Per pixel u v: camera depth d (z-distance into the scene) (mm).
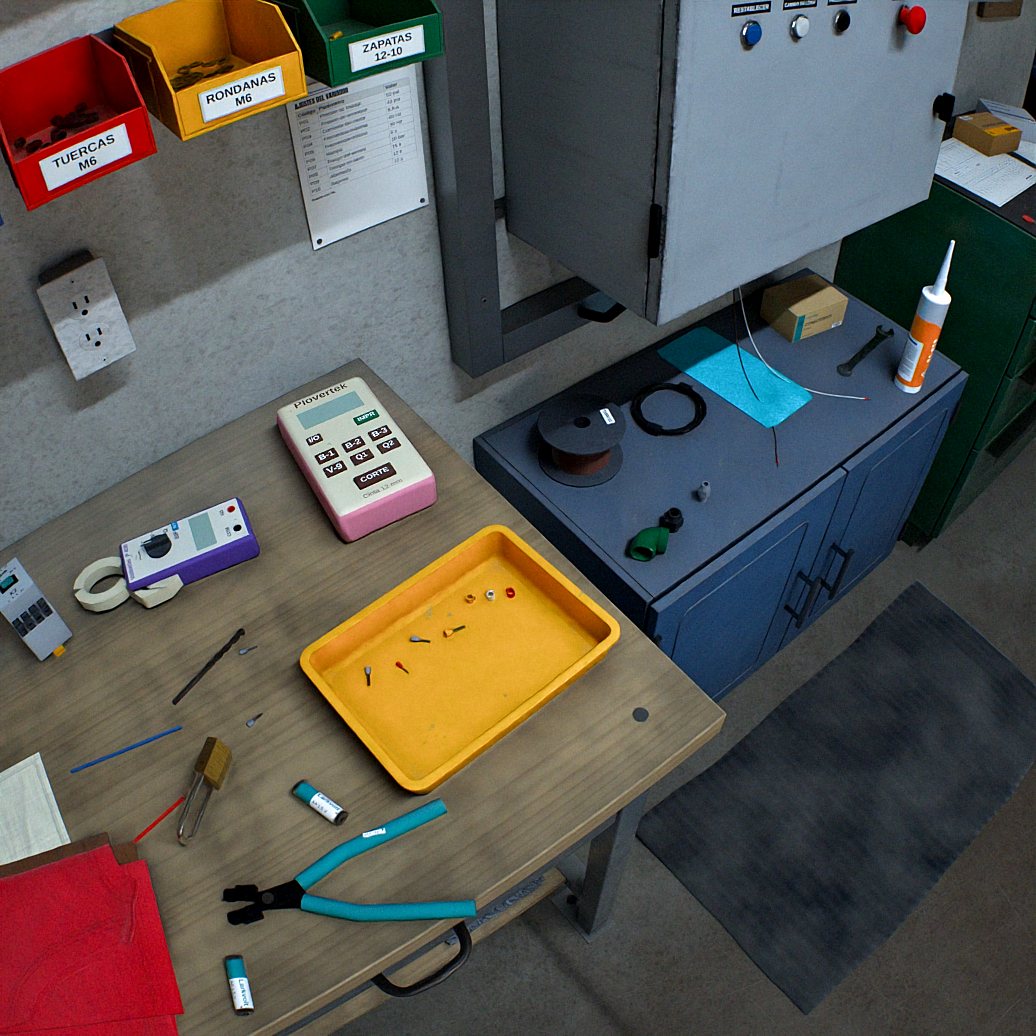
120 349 752
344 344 1001
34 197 490
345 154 825
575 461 1182
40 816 636
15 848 613
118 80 530
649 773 665
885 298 1566
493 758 679
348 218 883
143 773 670
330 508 810
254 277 860
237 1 586
